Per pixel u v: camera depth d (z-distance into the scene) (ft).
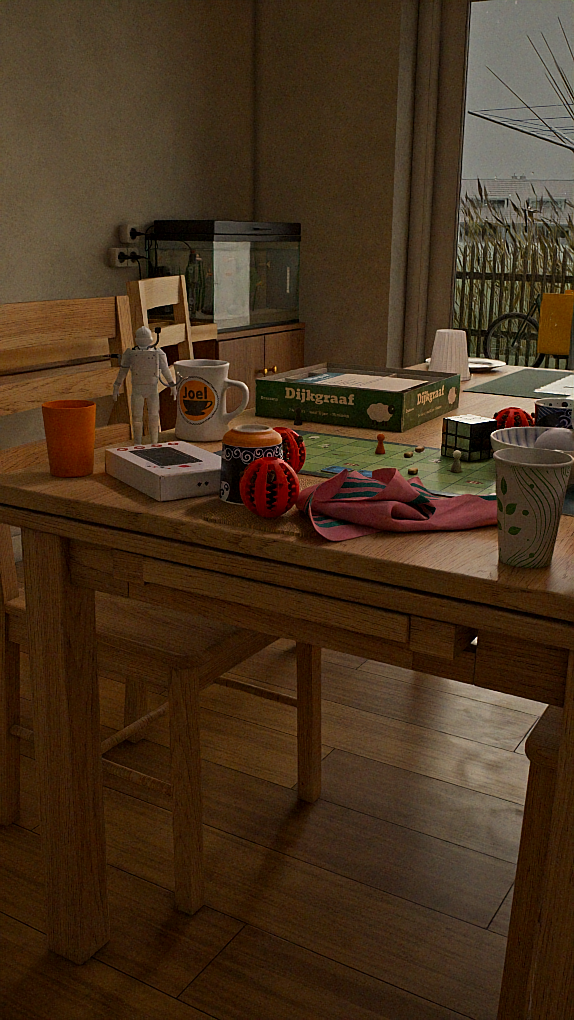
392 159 12.447
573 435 4.263
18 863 5.594
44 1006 4.557
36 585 4.333
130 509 3.827
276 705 7.530
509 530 3.206
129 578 3.944
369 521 3.587
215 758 6.757
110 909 5.228
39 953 4.896
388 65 12.191
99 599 5.541
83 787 4.611
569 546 3.453
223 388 5.057
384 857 5.706
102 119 10.792
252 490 3.679
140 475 4.067
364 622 3.397
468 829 5.987
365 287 13.046
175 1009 4.556
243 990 4.679
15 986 4.676
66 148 10.394
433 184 12.983
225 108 12.708
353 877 5.523
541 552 3.203
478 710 7.497
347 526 3.612
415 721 7.314
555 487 3.125
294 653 8.466
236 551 3.595
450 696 7.719
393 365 13.347
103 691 7.712
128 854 5.696
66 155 10.410
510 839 5.892
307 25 12.614
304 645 5.973
